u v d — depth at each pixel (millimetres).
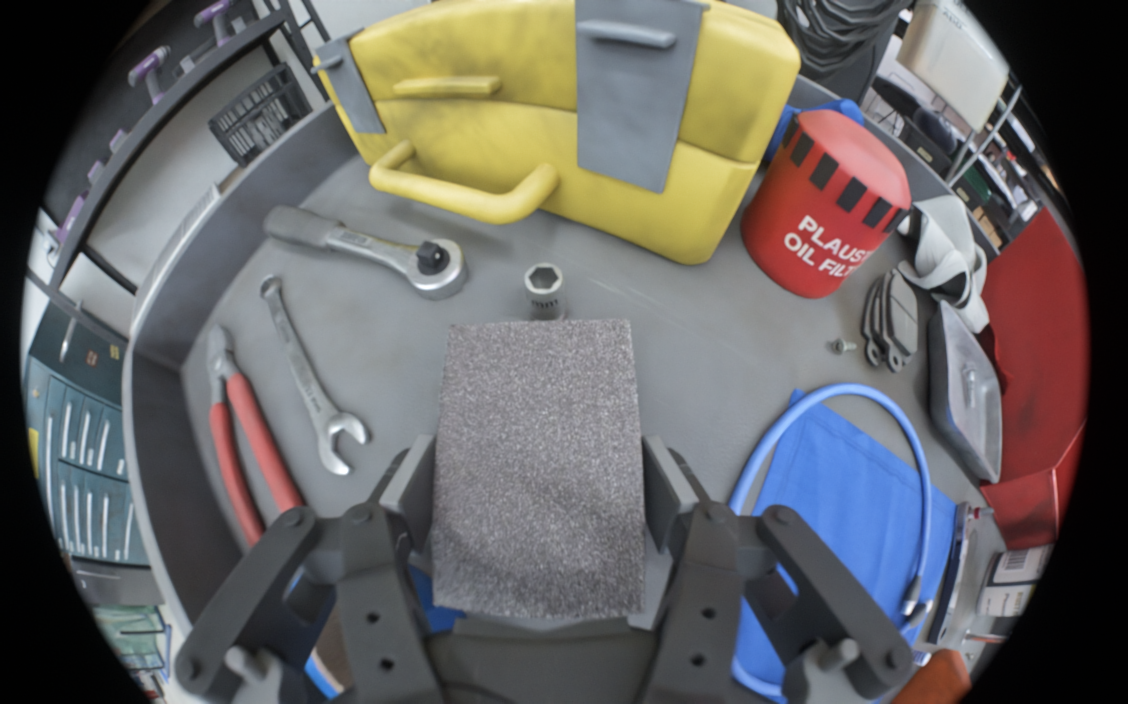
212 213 127
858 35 150
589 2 54
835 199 86
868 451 102
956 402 98
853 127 73
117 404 306
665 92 73
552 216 167
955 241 121
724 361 128
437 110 127
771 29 60
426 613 75
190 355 149
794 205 107
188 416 124
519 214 128
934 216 143
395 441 121
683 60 61
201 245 129
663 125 85
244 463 116
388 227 175
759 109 65
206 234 130
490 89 98
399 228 173
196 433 121
